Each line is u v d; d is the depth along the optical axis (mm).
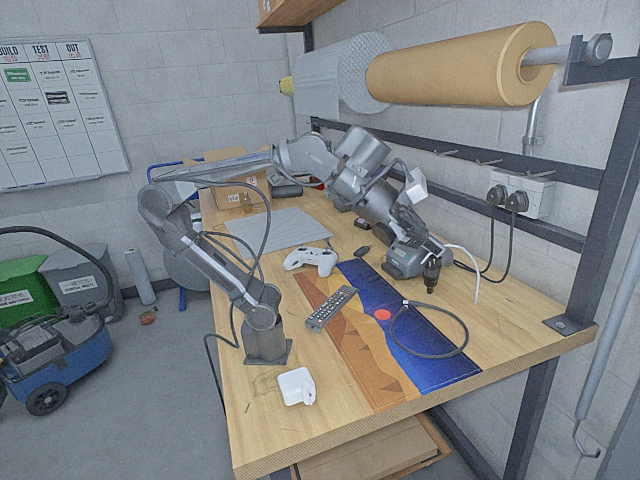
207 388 1823
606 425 783
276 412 612
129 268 2624
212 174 563
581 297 725
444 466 1364
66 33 1992
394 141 1277
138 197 566
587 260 696
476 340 734
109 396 1828
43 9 1922
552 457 953
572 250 726
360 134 526
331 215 1492
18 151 2107
